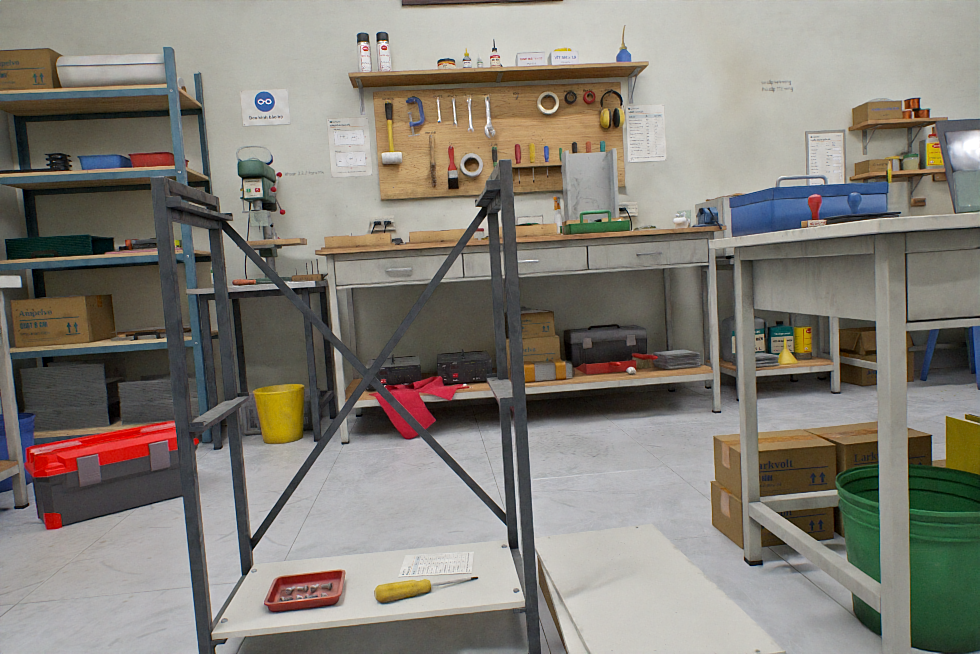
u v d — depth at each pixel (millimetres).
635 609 1207
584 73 3525
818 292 1263
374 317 3618
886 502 1065
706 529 1795
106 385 3435
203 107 3443
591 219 3457
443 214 3609
